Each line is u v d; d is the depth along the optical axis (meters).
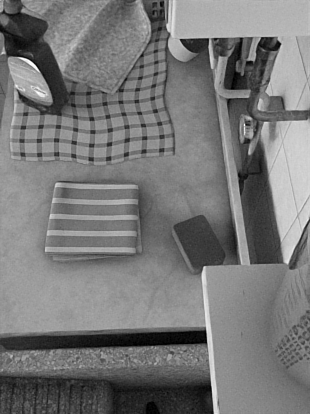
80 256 0.830
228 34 0.464
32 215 0.881
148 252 0.846
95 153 0.949
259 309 0.367
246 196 1.120
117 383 0.924
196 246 0.817
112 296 0.805
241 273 0.381
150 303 0.800
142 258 0.840
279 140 0.836
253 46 1.007
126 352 0.780
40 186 0.912
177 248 0.850
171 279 0.821
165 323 0.783
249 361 0.348
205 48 1.018
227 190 0.909
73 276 0.823
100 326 0.780
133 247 0.821
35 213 0.883
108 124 0.986
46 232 0.864
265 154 0.934
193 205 0.893
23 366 0.768
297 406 0.333
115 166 0.936
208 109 1.008
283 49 0.797
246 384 0.340
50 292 0.809
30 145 0.959
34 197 0.900
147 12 1.108
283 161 0.816
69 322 0.783
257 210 1.015
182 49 1.023
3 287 0.813
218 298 0.371
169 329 0.794
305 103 0.698
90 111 1.003
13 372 0.771
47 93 0.930
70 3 1.154
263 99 0.784
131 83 1.042
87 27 1.083
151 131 0.977
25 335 0.795
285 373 0.344
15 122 0.987
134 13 1.143
